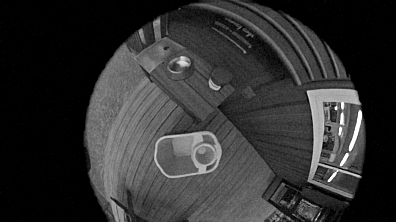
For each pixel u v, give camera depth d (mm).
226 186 1262
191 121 913
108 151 350
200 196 1087
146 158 715
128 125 547
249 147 1333
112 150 406
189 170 617
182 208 976
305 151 502
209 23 111
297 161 721
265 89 392
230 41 210
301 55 74
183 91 411
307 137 408
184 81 399
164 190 842
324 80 75
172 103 781
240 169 1323
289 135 558
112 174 371
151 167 752
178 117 841
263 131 813
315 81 110
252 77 367
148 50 187
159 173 805
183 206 982
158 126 752
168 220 864
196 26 130
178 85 389
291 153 715
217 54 325
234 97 670
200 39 235
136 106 567
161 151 538
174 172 567
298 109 325
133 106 543
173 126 832
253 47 196
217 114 1033
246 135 1189
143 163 696
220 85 500
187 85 413
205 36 208
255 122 785
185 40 251
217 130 1072
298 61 102
